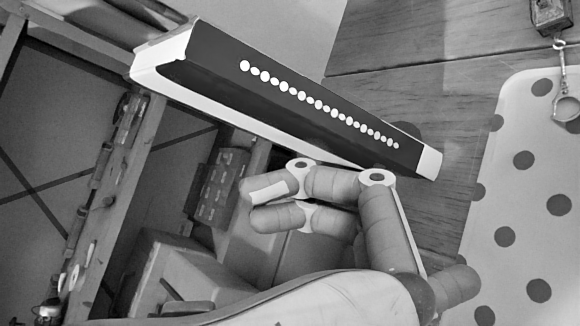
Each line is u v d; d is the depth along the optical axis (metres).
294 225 0.191
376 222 0.150
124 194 1.082
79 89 1.356
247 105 0.242
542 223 0.234
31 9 0.934
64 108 1.336
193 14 1.227
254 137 1.376
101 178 1.332
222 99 0.248
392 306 0.109
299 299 0.103
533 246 0.234
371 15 0.432
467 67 0.314
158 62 0.253
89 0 1.255
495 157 0.269
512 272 0.238
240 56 0.209
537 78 0.264
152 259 1.201
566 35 0.262
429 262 0.285
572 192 0.227
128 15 1.334
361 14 0.447
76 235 1.301
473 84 0.304
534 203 0.241
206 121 1.609
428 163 0.296
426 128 0.326
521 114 0.265
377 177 0.176
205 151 1.621
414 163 0.288
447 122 0.312
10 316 1.296
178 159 1.562
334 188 0.181
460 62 0.320
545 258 0.227
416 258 0.133
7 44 0.918
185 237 1.435
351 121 0.253
